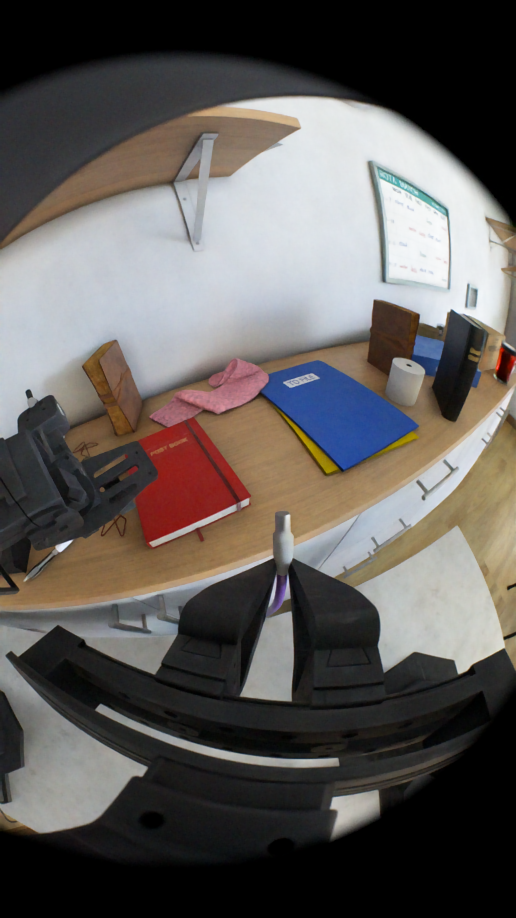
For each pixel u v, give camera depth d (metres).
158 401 0.571
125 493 0.229
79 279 0.379
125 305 0.442
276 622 0.247
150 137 0.102
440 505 0.826
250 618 0.065
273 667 0.206
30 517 0.095
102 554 0.311
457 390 0.228
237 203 0.304
